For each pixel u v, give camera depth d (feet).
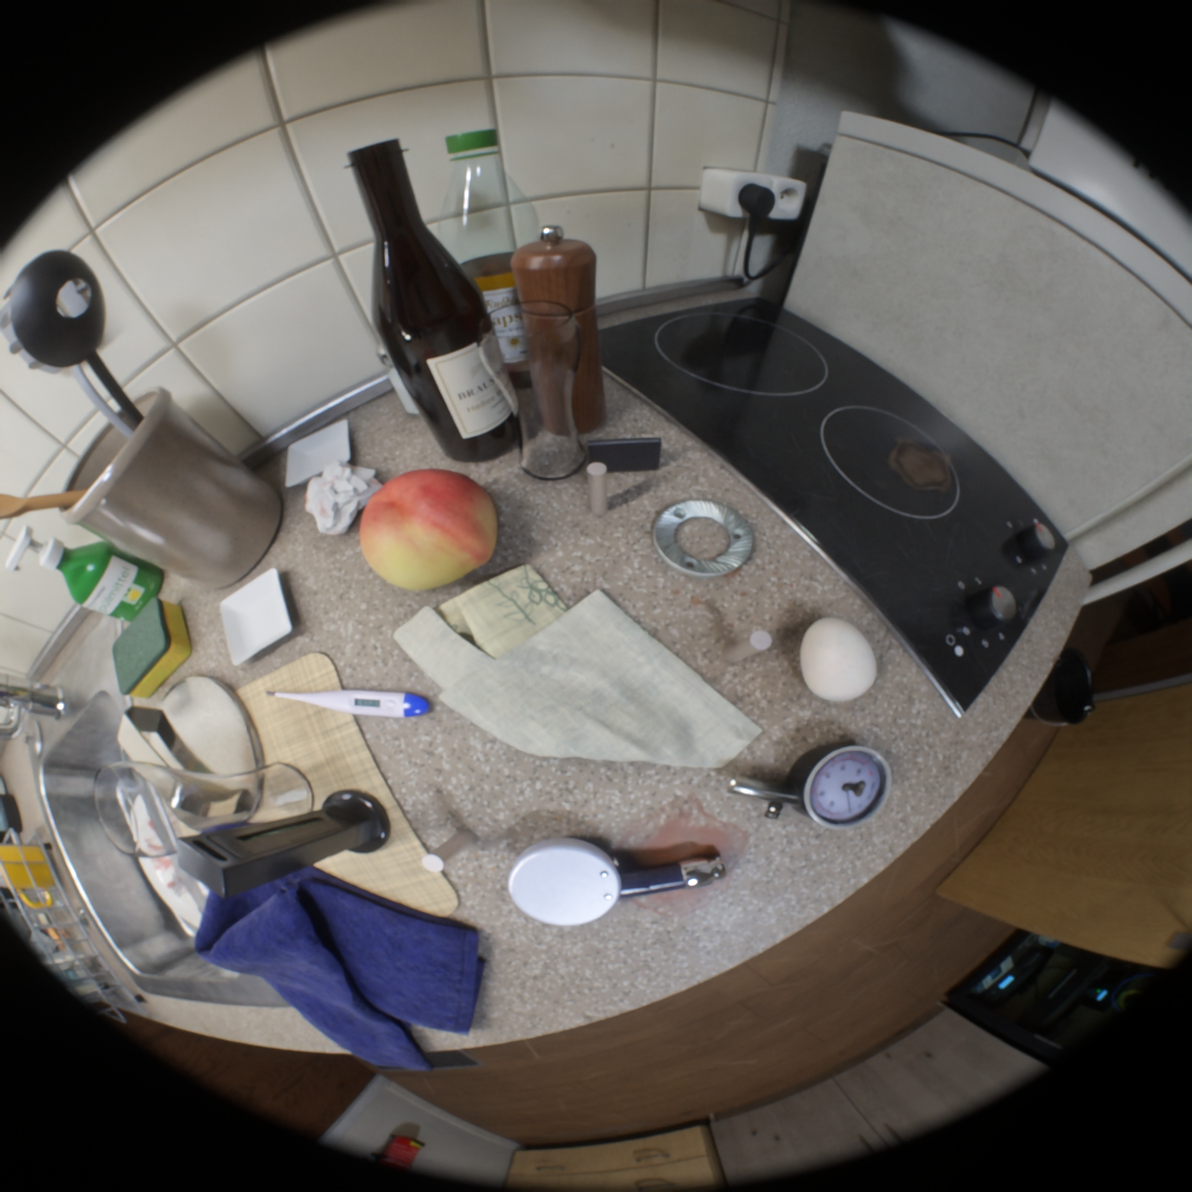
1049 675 2.755
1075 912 0.864
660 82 0.357
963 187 0.391
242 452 0.954
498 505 0.924
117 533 0.471
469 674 0.717
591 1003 0.463
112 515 0.433
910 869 2.715
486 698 0.698
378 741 0.707
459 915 0.558
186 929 0.622
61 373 0.279
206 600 0.826
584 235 0.925
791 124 0.568
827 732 0.715
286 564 0.868
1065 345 0.554
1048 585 0.822
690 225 1.018
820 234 0.945
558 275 0.547
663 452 0.987
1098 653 3.531
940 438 1.033
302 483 0.956
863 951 2.309
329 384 0.975
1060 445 0.782
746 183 0.768
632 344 1.166
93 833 0.573
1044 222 0.291
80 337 0.169
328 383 0.970
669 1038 1.913
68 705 0.629
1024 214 0.321
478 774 0.689
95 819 0.643
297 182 0.349
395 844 0.612
